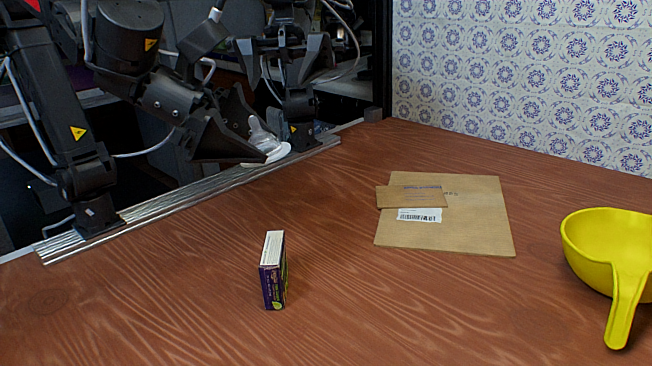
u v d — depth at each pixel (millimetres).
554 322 568
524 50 977
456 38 1080
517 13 961
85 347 573
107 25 437
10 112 1766
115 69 473
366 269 682
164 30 2455
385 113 1282
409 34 1170
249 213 851
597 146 939
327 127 1724
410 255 707
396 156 1051
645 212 783
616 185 873
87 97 1941
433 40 1126
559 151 998
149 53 474
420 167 991
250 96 2274
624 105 878
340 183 942
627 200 821
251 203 886
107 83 493
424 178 933
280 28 637
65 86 698
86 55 467
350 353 540
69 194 723
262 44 655
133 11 450
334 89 1703
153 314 619
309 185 942
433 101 1188
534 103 1001
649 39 815
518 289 625
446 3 1067
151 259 735
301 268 692
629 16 824
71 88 704
